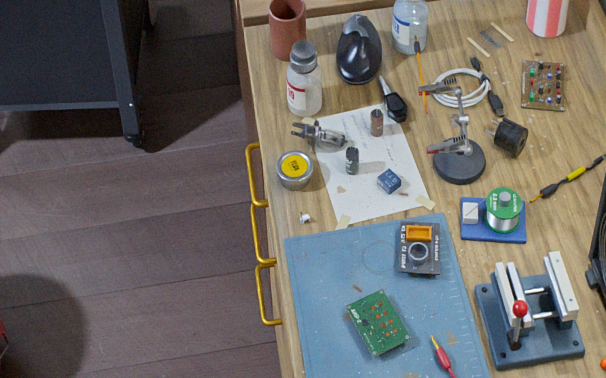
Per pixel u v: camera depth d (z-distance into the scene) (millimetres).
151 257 2732
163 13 3281
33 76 2740
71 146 2965
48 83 2755
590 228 1691
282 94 1883
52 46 2682
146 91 3084
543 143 1799
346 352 1564
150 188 2868
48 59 2707
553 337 1556
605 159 1775
